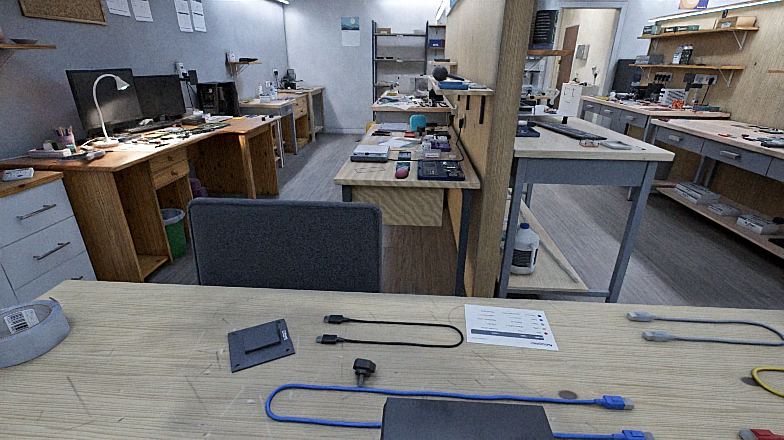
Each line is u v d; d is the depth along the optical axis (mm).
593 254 2633
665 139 3141
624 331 654
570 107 7286
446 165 1916
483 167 1758
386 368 568
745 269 2469
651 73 4418
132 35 2874
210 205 783
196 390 526
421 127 2680
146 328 644
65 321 626
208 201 782
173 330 640
